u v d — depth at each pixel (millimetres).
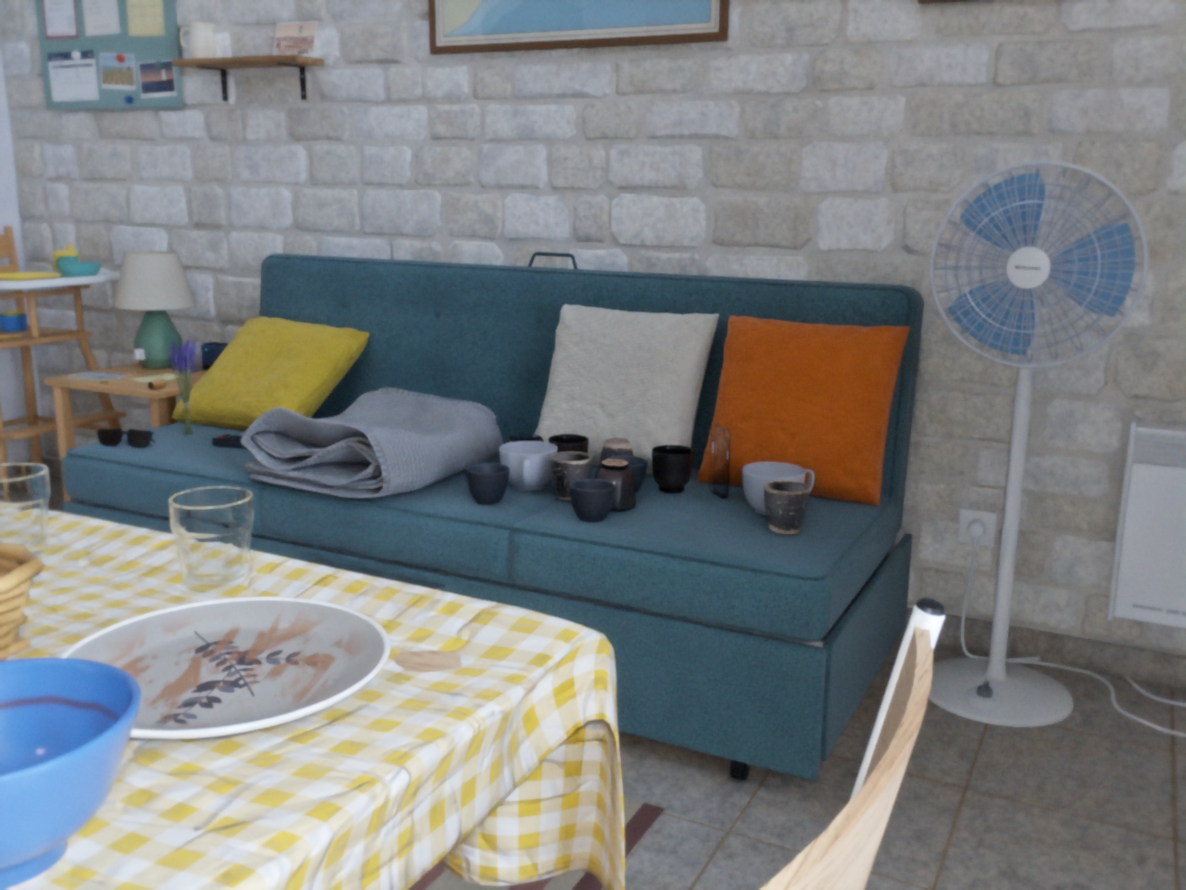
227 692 681
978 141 2425
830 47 2525
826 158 2564
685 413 2469
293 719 629
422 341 2943
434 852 648
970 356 2511
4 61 3709
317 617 782
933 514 2627
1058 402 2453
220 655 734
